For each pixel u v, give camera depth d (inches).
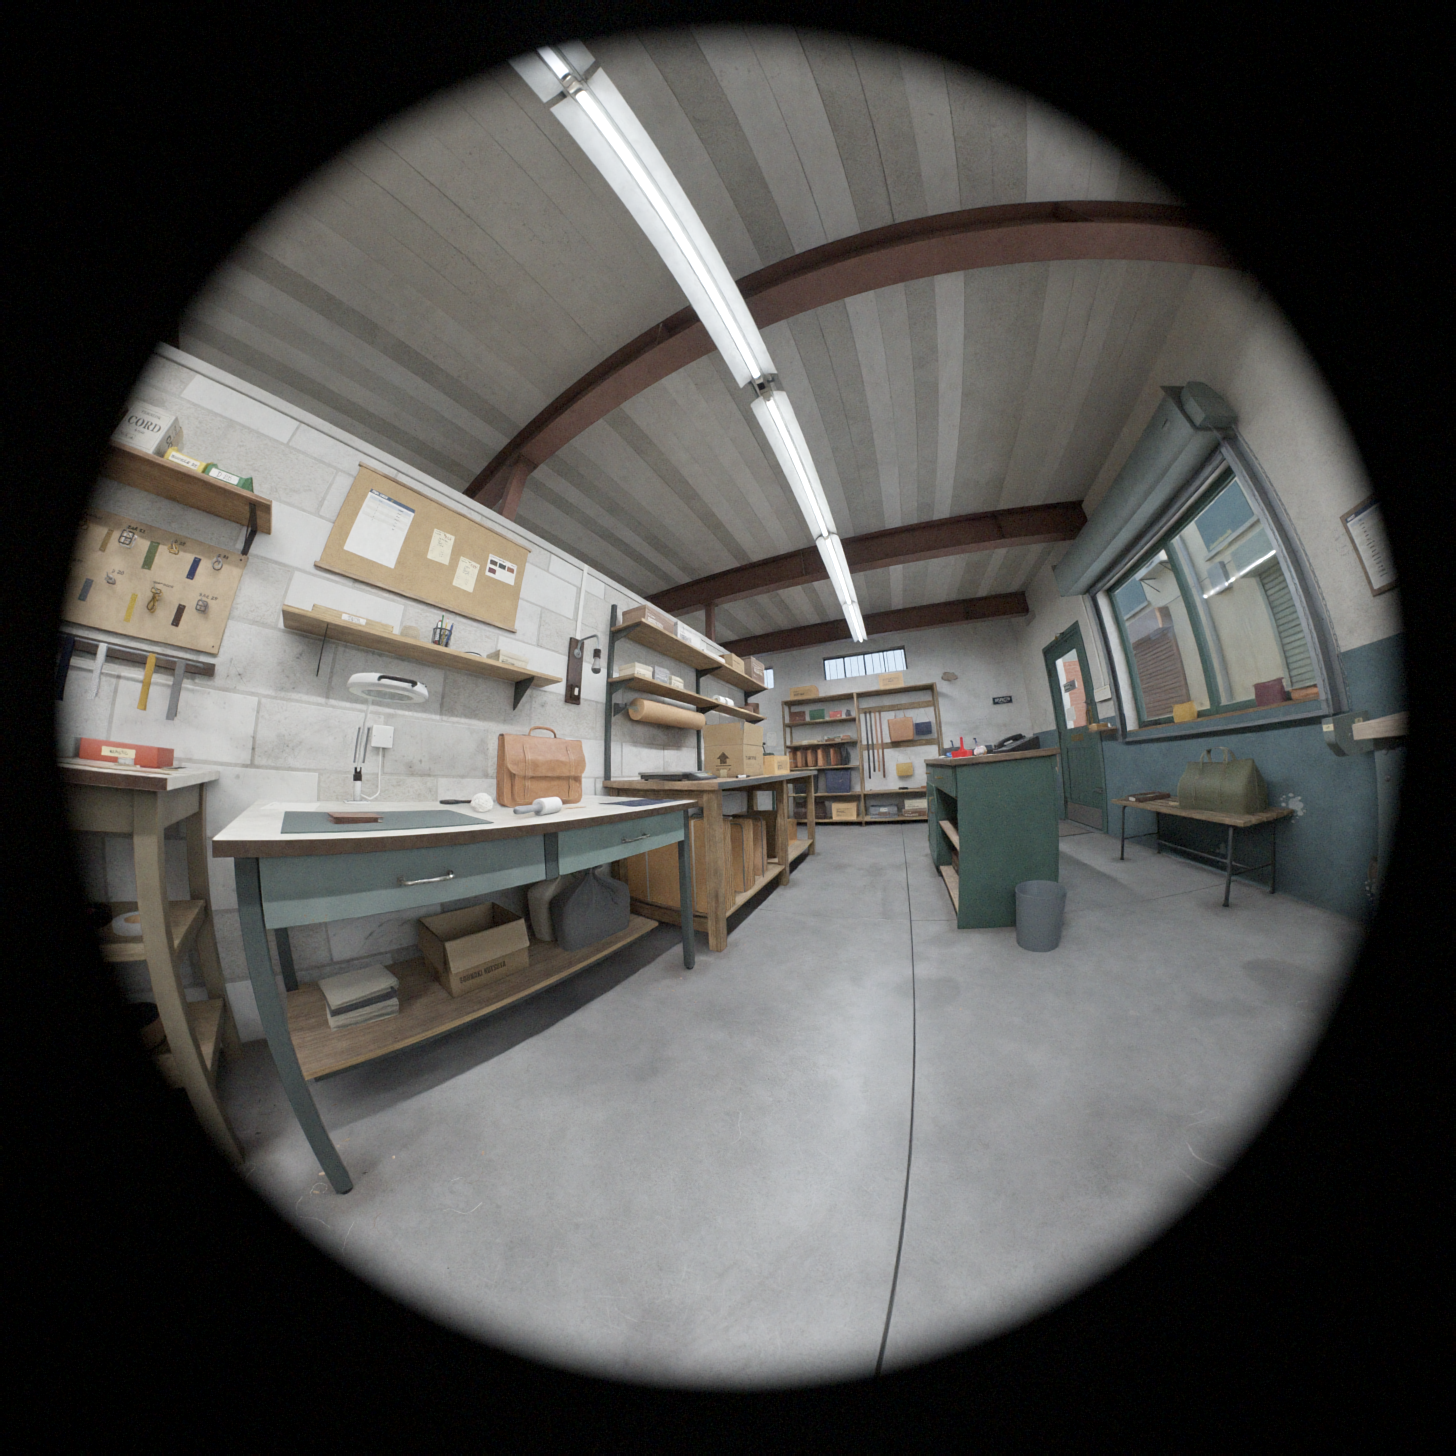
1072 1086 15.19
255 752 20.69
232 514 15.51
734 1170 16.01
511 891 51.59
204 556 13.77
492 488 67.02
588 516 99.13
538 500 88.25
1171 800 50.02
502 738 44.81
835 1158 16.34
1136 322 22.68
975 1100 18.63
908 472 82.29
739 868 78.39
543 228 23.41
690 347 42.23
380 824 21.00
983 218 19.06
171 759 10.88
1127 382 35.41
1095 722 94.54
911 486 87.67
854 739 206.38
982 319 36.67
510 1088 21.97
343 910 14.69
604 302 38.56
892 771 193.01
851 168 17.16
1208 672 42.79
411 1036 19.36
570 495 88.75
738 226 27.56
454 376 44.40
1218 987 13.94
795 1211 11.79
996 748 62.22
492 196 16.03
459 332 35.97
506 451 67.74
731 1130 20.47
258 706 21.44
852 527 109.88
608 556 122.68
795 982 47.19
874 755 197.17
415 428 52.67
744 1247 9.07
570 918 45.21
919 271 26.45
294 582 25.13
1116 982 25.42
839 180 19.21
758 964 53.79
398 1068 18.85
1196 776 39.14
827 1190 13.32
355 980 20.57
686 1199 13.10
